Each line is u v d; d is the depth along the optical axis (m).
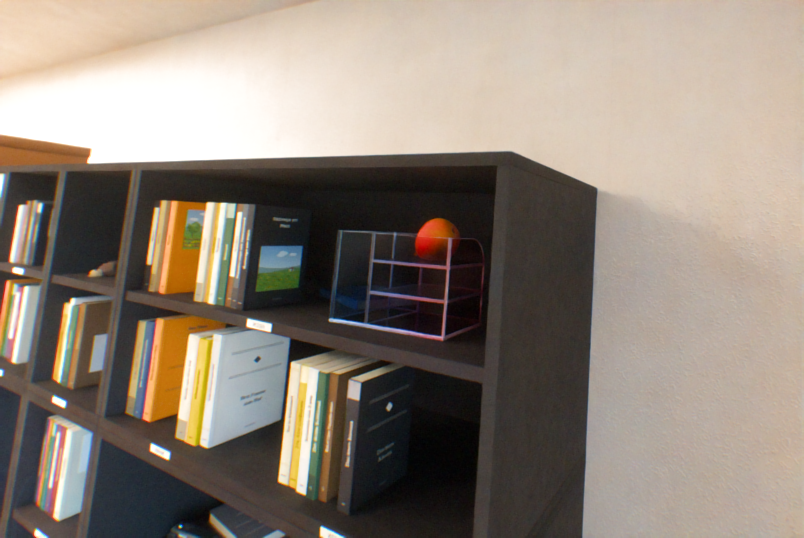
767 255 0.762
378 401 0.668
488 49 1.064
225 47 1.543
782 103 0.780
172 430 0.829
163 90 1.688
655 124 0.871
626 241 0.869
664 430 0.800
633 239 0.863
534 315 0.613
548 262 0.659
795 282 0.740
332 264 1.173
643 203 0.863
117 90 1.848
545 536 0.660
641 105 0.888
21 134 2.231
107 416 0.867
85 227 1.093
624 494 0.816
